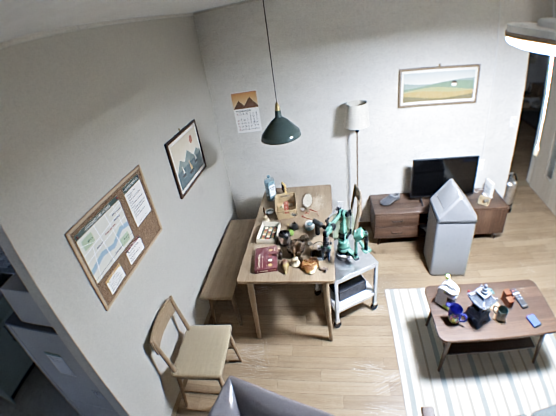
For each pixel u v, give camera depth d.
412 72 2.879
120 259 1.784
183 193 2.596
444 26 2.645
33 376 2.646
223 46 3.051
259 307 3.036
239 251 3.133
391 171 3.430
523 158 4.545
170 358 2.270
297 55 2.991
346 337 2.603
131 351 1.828
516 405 1.827
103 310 1.623
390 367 2.308
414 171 3.155
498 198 3.111
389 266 3.201
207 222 3.100
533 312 1.963
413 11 2.634
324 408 2.144
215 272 2.927
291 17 2.830
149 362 2.003
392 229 3.321
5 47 1.069
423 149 3.249
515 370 2.035
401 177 3.446
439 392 2.062
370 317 2.727
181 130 2.606
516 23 1.340
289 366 2.469
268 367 2.491
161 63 2.347
